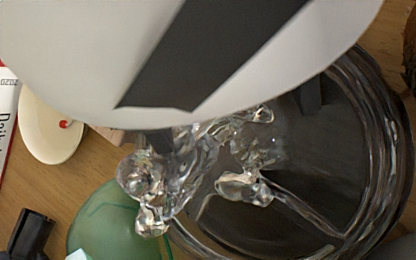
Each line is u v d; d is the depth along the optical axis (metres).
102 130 0.251
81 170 0.308
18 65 0.057
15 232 0.320
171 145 0.082
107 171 0.284
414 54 0.101
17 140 0.388
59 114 0.325
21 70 0.058
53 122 0.332
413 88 0.103
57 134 0.327
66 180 0.323
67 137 0.316
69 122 0.314
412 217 0.126
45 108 0.342
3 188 0.409
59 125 0.314
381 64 0.141
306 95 0.062
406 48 0.107
